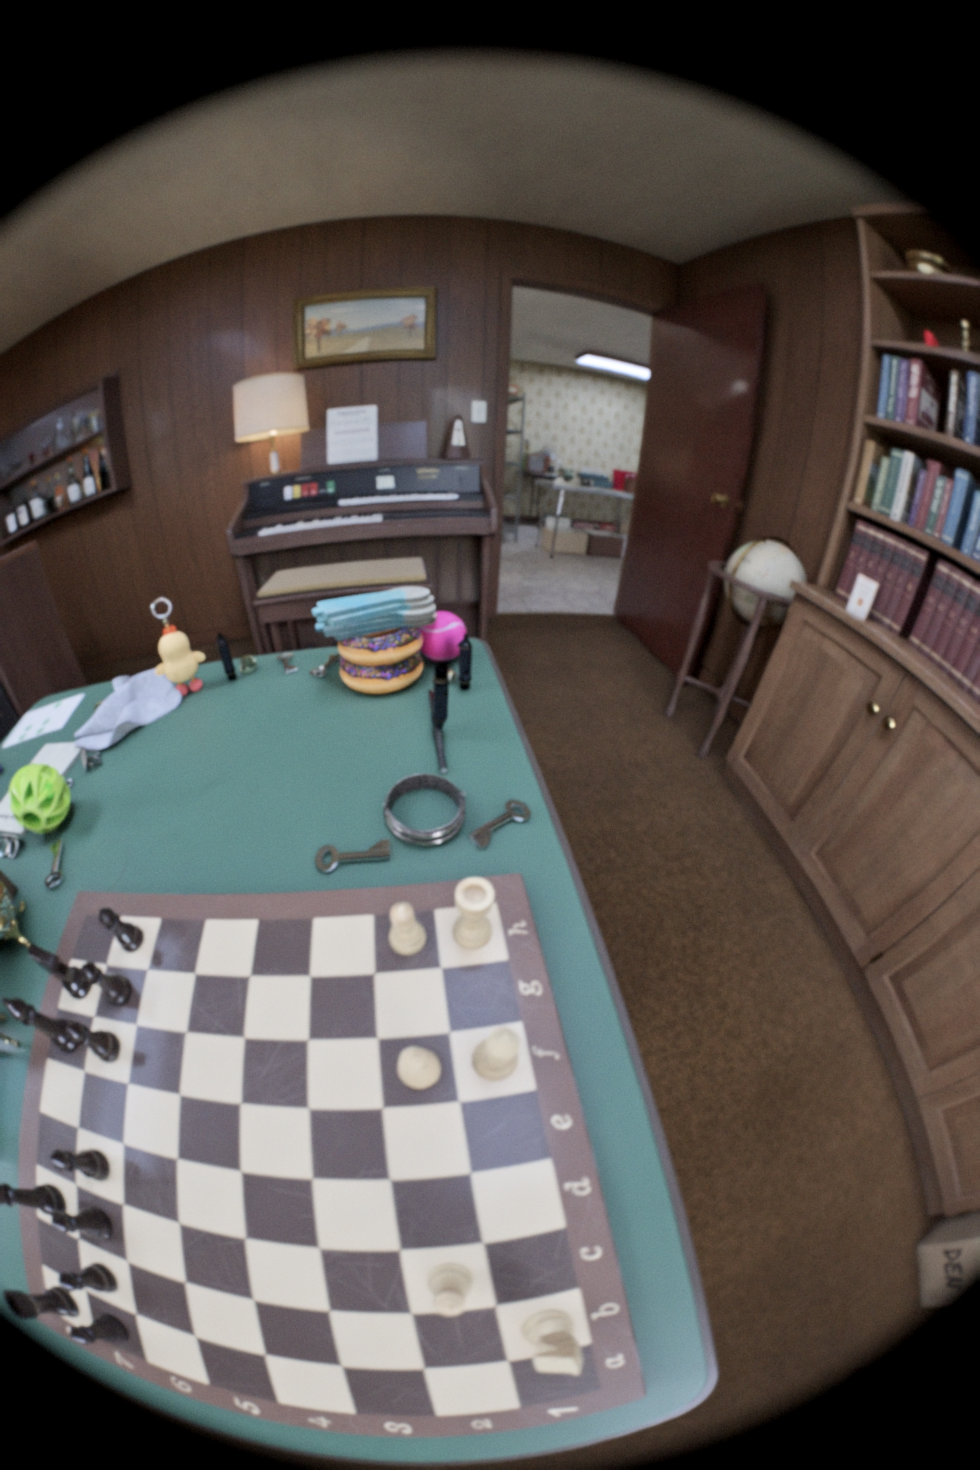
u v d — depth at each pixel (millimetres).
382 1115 170
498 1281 99
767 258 535
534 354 3536
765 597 1060
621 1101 185
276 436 1570
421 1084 180
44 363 730
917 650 651
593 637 2327
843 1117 517
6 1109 104
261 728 438
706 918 1009
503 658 2071
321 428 1596
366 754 408
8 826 292
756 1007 799
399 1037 205
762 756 1195
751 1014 788
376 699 482
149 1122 139
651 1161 154
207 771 383
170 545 1804
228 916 254
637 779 1428
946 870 524
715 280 865
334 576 1360
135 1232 80
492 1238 119
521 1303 88
